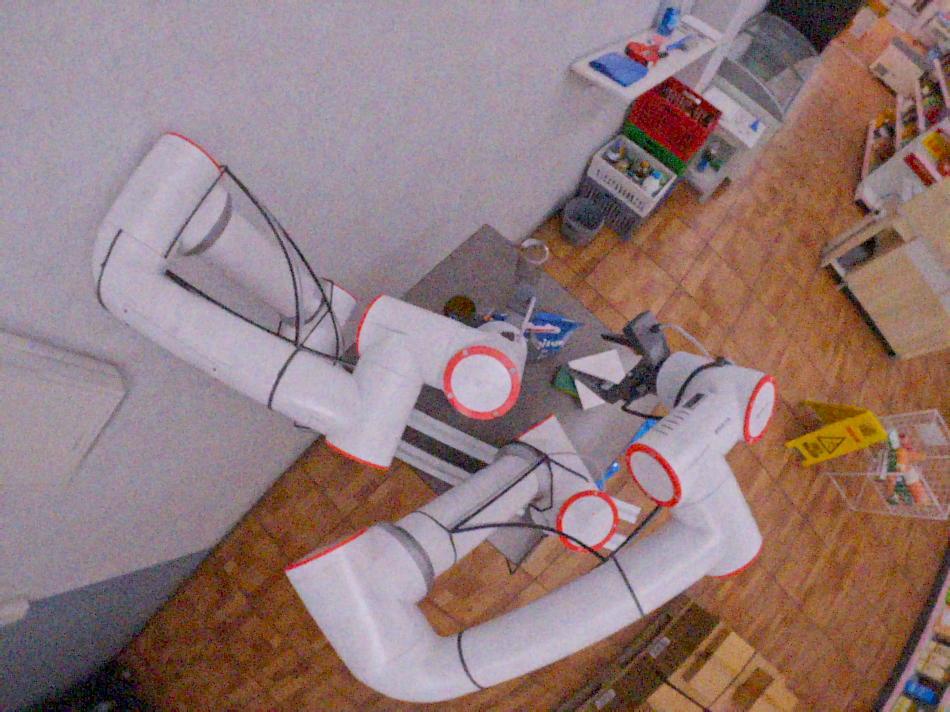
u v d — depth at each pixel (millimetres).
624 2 820
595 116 1431
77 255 336
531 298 490
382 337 398
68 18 153
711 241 2084
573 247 2057
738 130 1548
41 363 323
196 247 397
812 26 1680
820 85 2844
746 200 2192
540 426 631
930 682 950
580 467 626
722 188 2211
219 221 403
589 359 897
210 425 938
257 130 472
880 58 2911
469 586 1606
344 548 334
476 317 559
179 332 320
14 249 244
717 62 1419
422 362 396
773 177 2277
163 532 1043
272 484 1723
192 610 1501
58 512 518
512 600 1582
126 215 287
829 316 1952
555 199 1933
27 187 222
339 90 532
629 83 922
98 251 277
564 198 2039
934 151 1437
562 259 2037
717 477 288
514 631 303
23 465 336
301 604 1559
